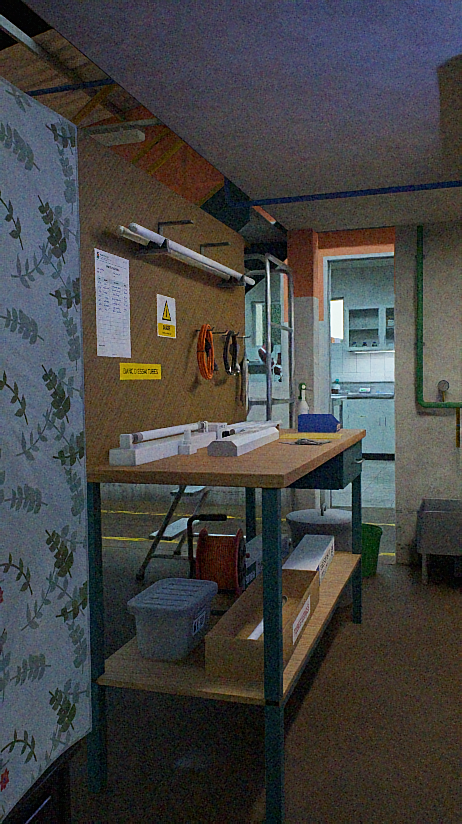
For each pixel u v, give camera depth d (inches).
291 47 74.61
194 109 91.11
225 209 137.34
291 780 76.62
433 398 161.24
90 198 75.65
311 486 105.01
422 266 157.48
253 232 160.80
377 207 144.63
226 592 102.04
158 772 78.58
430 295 160.21
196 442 91.68
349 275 397.50
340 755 81.54
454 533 145.15
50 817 30.19
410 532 164.45
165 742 85.05
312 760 80.56
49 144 28.43
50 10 66.59
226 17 68.28
